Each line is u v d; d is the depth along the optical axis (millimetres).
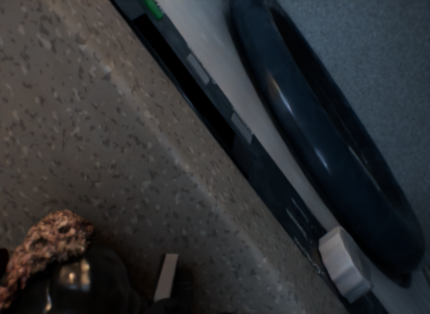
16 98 153
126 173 158
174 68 271
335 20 993
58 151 159
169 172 155
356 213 444
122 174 158
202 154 167
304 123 436
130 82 149
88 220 169
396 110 1047
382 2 966
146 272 174
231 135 293
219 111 306
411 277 601
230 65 418
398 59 1004
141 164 155
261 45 469
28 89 151
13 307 133
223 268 167
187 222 161
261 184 297
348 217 448
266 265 164
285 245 188
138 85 153
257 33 479
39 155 161
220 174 171
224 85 365
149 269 173
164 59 265
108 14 164
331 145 435
